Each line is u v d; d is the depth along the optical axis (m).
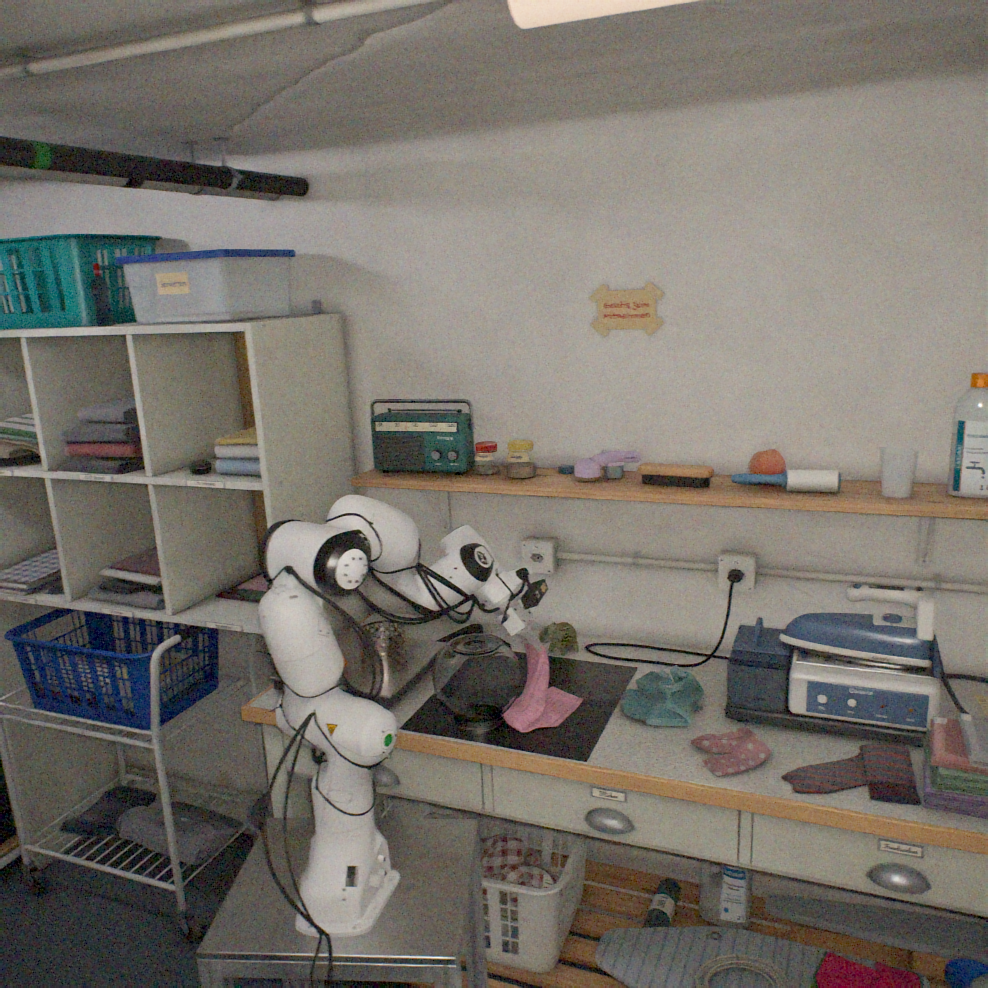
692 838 1.690
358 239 2.307
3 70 1.249
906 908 2.178
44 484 2.811
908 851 1.532
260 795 2.931
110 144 2.053
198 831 2.714
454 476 2.203
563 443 2.227
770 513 2.071
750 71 1.600
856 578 2.008
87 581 2.534
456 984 1.494
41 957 2.494
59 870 2.868
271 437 2.113
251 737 2.896
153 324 2.211
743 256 1.955
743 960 1.947
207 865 2.856
